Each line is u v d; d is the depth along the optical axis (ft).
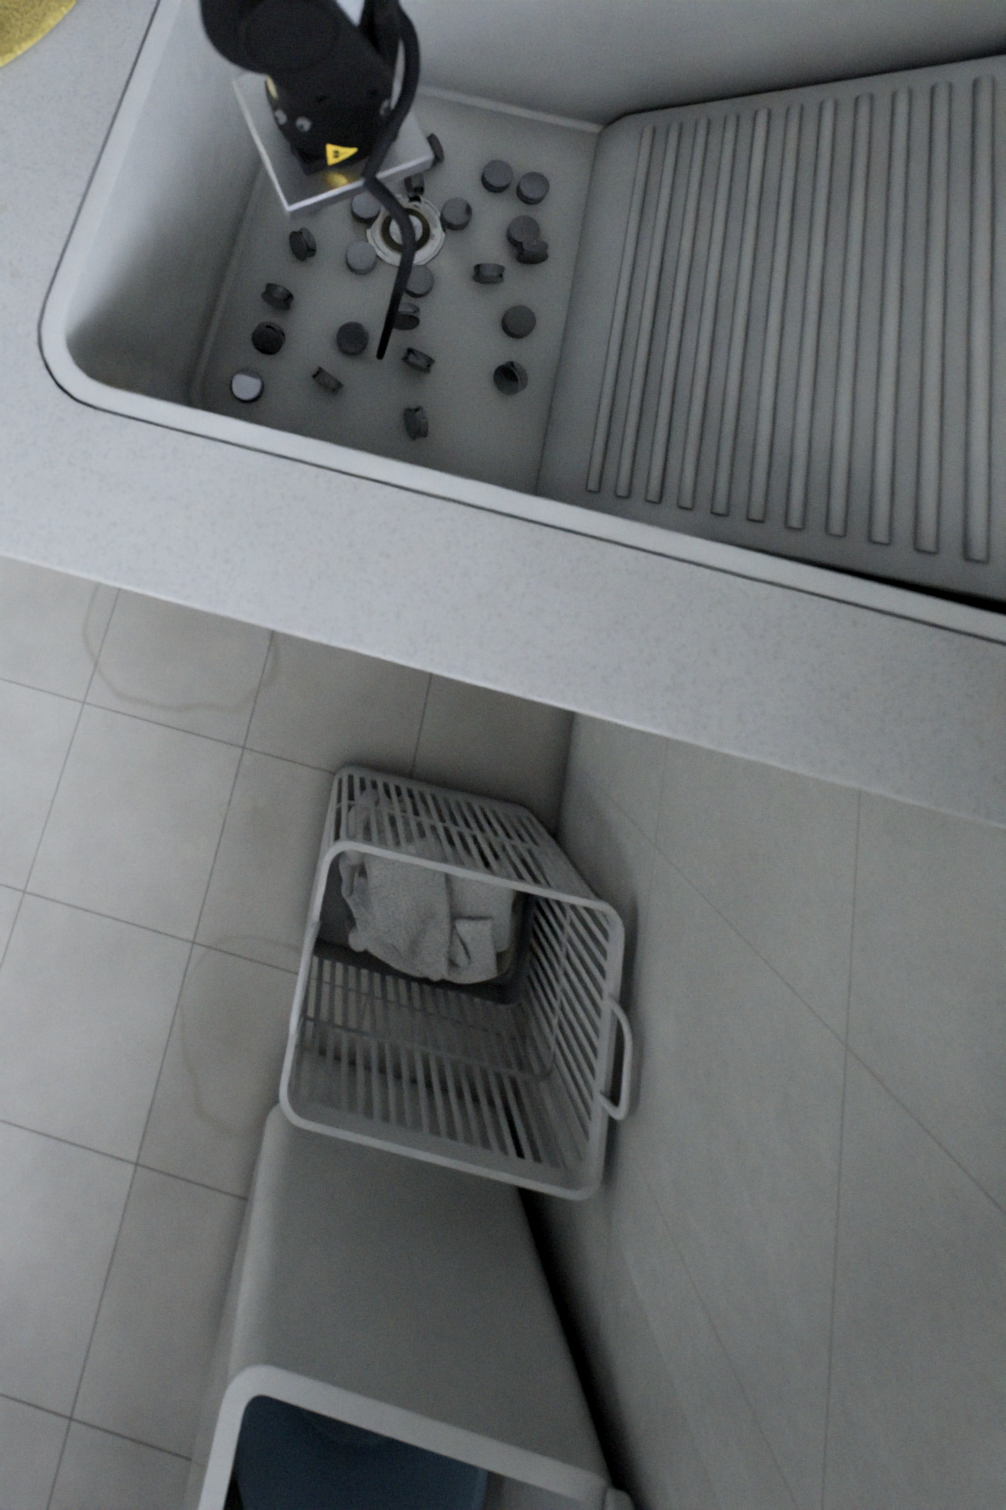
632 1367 2.027
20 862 3.381
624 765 2.929
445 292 1.804
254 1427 2.371
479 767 3.503
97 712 3.552
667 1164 2.089
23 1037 3.204
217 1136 3.118
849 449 1.283
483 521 0.936
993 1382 1.179
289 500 0.941
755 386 1.421
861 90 1.501
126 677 3.595
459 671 0.888
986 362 1.206
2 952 3.287
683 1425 1.796
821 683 0.888
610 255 1.714
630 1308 2.095
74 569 0.916
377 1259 2.313
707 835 2.278
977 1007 1.346
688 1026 2.145
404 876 2.968
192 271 1.530
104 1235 3.027
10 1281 2.986
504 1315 2.242
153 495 0.941
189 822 3.431
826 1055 1.646
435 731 3.543
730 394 1.428
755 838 2.056
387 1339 2.086
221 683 3.592
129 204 1.136
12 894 3.347
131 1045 3.200
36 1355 2.926
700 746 2.434
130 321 1.254
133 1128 3.122
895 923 1.555
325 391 1.735
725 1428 1.671
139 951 3.293
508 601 0.910
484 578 0.917
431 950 2.956
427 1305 2.211
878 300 1.347
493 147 1.912
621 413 1.563
